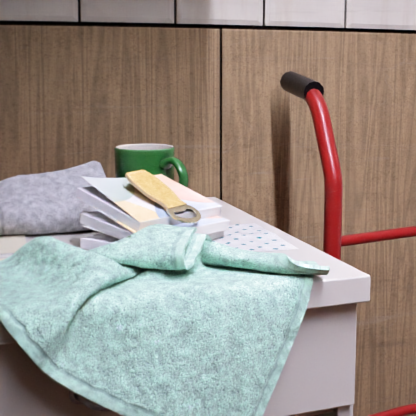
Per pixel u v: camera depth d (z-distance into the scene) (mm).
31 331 696
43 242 819
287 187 1349
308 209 1371
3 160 1163
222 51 1270
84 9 1178
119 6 1196
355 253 1420
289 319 804
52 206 1000
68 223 1005
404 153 1430
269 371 798
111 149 1223
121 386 733
